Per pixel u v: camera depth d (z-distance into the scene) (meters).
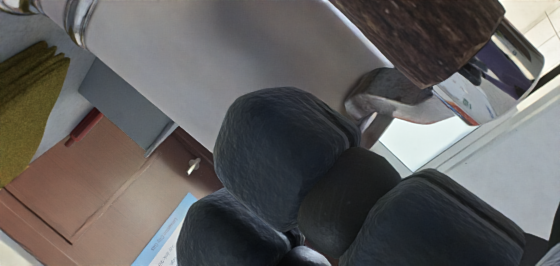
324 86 0.160
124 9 0.153
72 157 1.830
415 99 0.140
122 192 1.878
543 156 2.356
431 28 0.106
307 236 0.060
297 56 0.158
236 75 0.157
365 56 0.171
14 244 1.339
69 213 1.692
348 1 0.111
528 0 5.229
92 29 0.162
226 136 0.063
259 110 0.060
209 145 0.180
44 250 1.368
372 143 0.160
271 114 0.059
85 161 1.857
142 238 1.821
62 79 0.266
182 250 0.073
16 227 1.354
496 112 0.112
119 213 1.820
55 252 1.385
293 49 0.158
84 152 1.877
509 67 0.108
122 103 0.366
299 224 0.061
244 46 0.155
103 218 1.766
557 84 2.203
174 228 1.935
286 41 0.158
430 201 0.053
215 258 0.068
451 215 0.053
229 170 0.063
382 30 0.111
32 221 1.590
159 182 2.027
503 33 0.109
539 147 2.340
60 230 1.631
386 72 0.152
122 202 1.857
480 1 0.106
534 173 2.415
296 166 0.057
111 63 0.173
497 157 2.432
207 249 0.069
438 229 0.050
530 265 0.051
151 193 1.969
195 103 0.165
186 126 0.178
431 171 0.061
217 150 0.065
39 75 0.242
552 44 4.504
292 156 0.057
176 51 0.156
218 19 0.153
